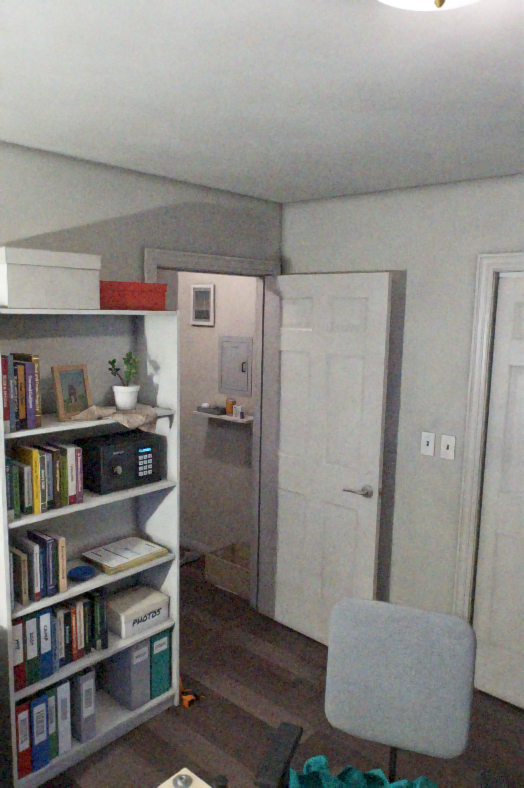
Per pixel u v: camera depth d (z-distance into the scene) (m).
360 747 2.613
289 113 1.883
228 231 3.203
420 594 3.143
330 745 2.621
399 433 3.136
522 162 2.428
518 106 1.775
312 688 3.013
